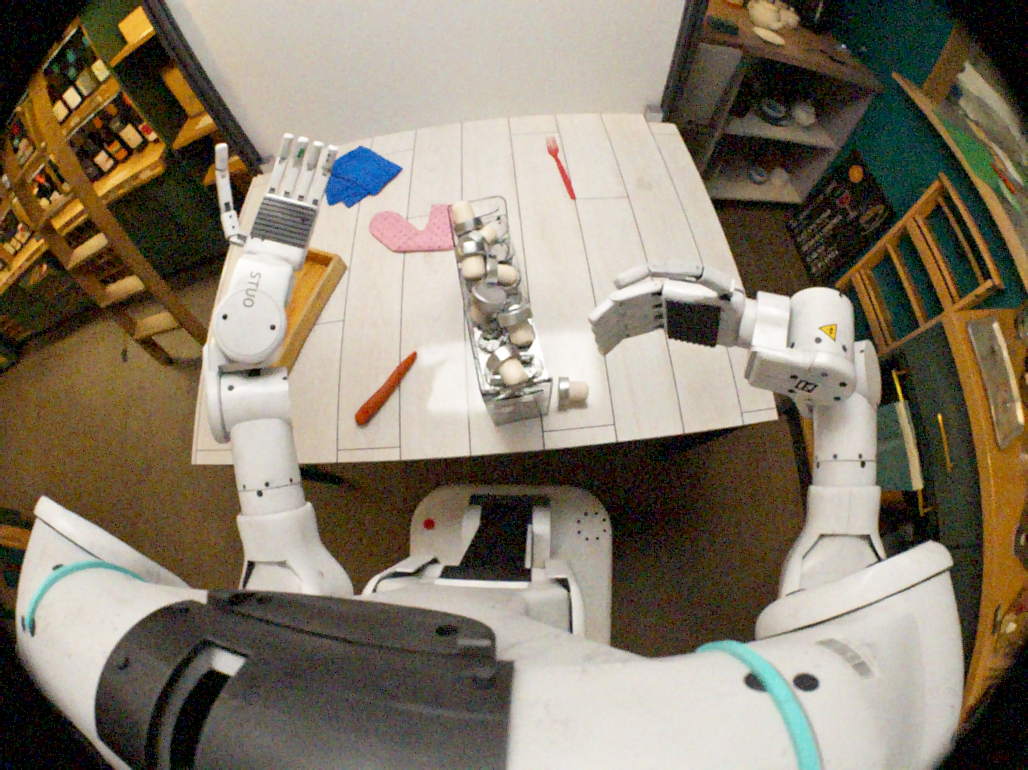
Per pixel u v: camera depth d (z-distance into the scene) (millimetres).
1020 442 434
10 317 1361
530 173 875
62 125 670
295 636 91
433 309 772
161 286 1168
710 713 65
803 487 1275
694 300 372
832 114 1167
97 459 1429
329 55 681
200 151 1238
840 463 327
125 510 1345
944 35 388
